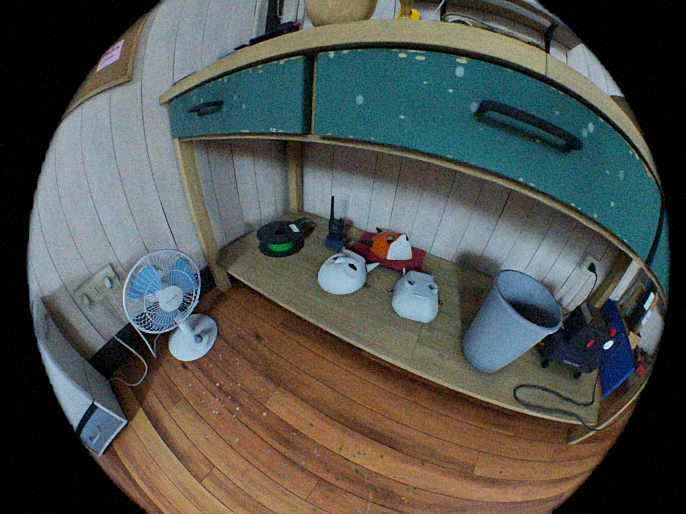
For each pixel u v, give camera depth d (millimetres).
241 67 233
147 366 514
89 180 281
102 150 285
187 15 230
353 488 361
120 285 470
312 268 778
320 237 956
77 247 295
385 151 249
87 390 207
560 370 451
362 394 582
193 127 366
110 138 294
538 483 255
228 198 796
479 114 159
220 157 683
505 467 355
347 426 501
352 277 687
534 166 156
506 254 768
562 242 607
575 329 383
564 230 583
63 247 241
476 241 813
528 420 467
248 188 871
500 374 471
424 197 833
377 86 189
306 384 592
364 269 739
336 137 269
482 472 363
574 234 562
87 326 348
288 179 1084
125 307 361
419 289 628
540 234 649
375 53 167
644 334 350
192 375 543
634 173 72
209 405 483
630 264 406
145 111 356
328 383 603
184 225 655
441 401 565
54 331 163
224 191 764
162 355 566
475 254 843
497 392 429
